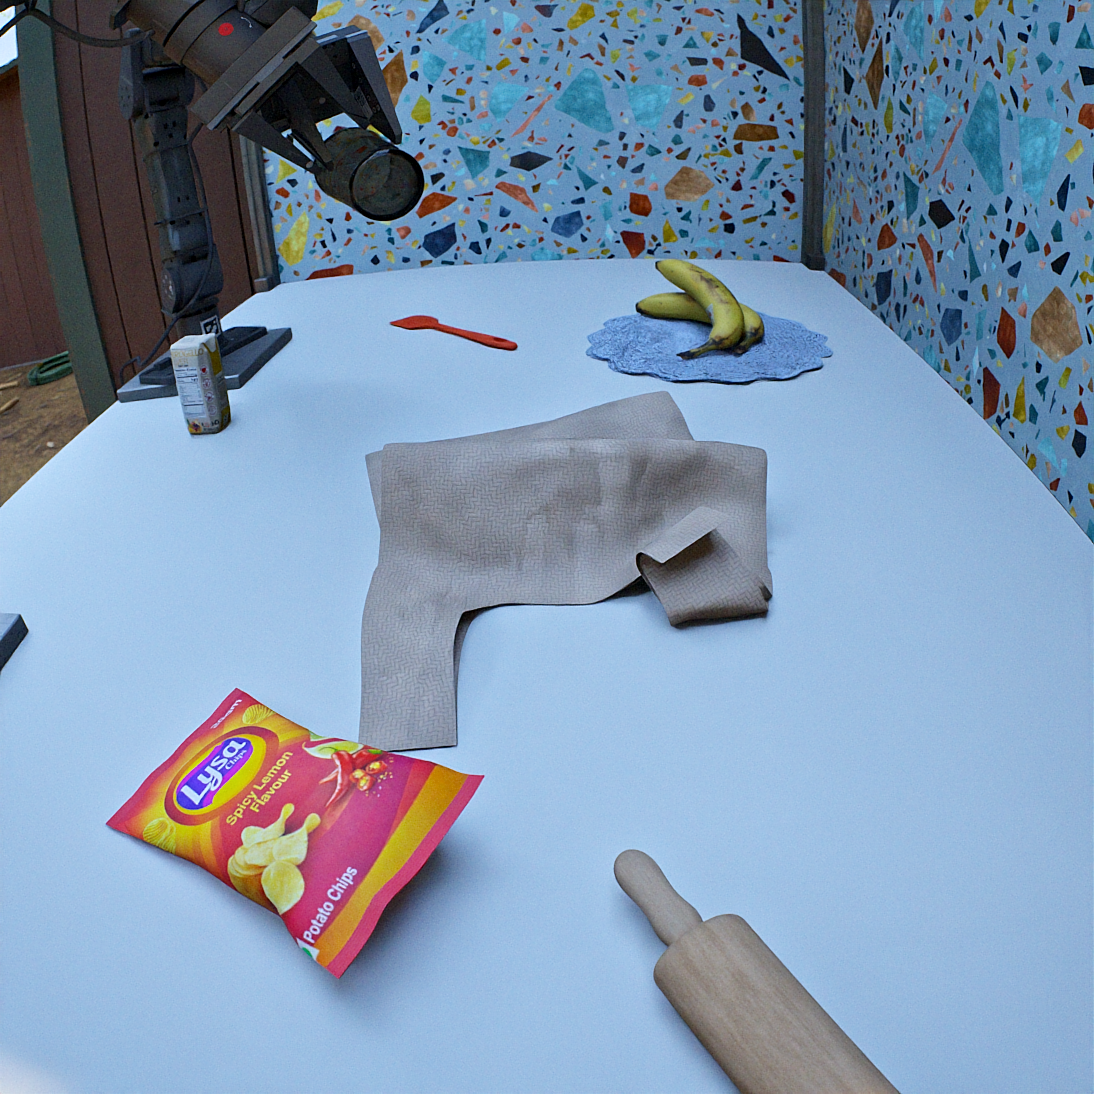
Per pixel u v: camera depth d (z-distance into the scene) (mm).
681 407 712
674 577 443
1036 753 336
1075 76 397
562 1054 241
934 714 371
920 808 321
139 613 484
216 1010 252
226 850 283
